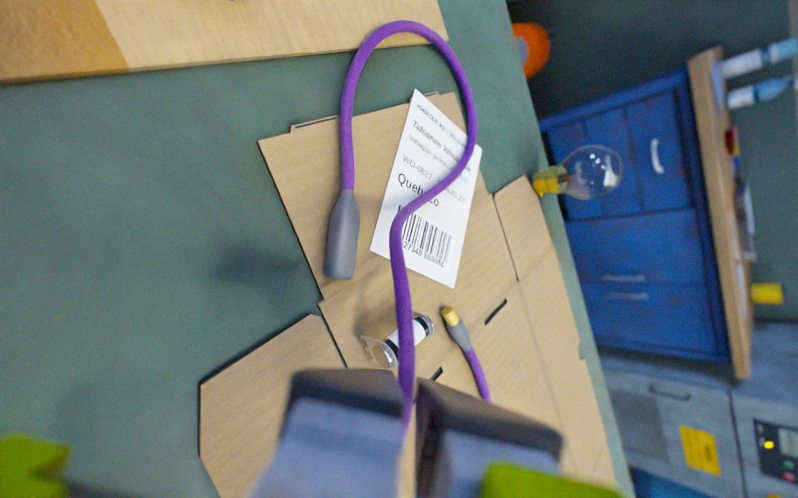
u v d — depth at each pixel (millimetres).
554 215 341
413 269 207
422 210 215
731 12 1377
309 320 162
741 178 1487
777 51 1256
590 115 1447
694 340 1490
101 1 119
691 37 1484
